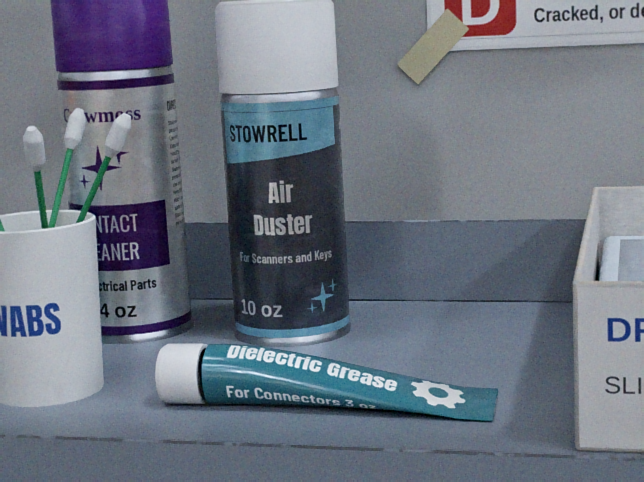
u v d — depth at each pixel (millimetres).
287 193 666
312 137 665
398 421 554
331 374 569
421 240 759
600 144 790
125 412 585
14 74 876
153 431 557
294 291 676
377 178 829
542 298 748
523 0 783
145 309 703
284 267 674
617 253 669
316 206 673
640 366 494
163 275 706
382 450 518
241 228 680
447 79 805
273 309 679
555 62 787
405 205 828
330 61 671
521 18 786
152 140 691
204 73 843
